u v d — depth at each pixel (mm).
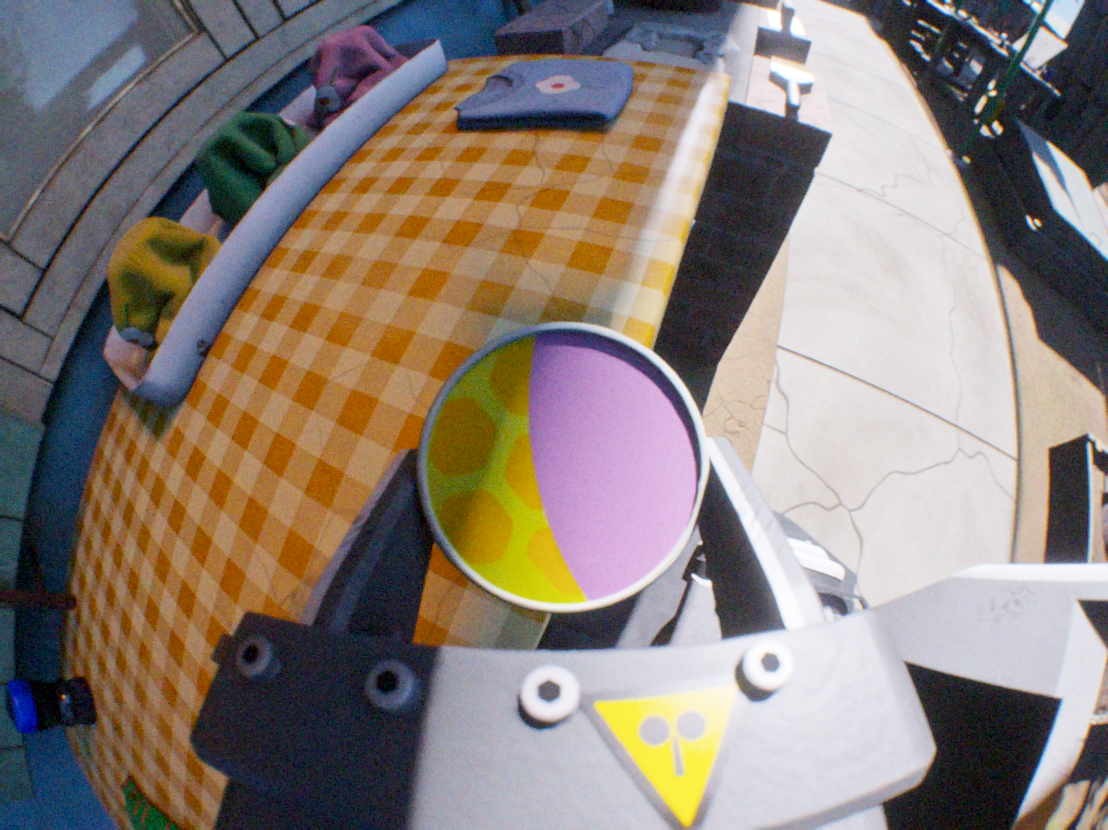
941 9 899
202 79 223
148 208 248
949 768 59
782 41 483
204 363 264
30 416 171
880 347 944
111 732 156
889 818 68
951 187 1138
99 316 248
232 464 225
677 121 280
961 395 854
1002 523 706
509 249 246
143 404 268
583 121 283
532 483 90
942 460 811
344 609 57
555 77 304
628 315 219
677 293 795
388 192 291
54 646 192
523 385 91
